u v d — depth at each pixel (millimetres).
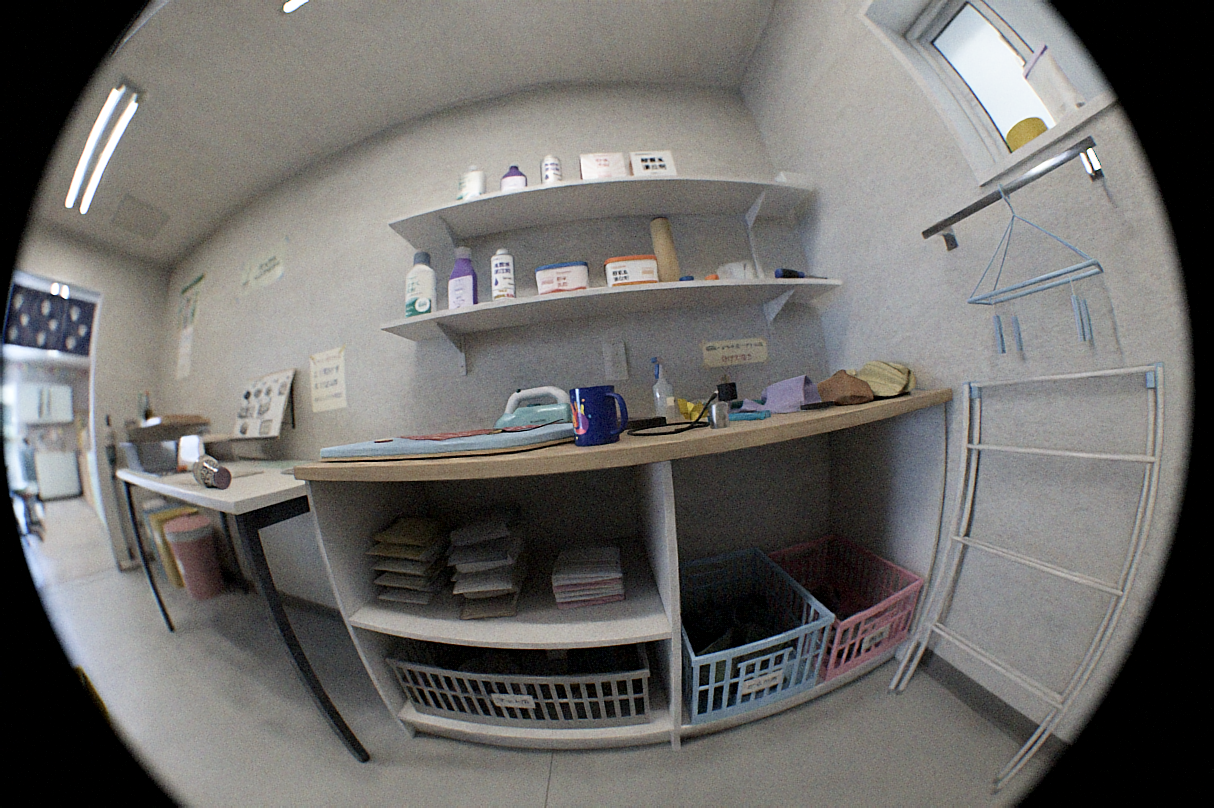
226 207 1041
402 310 1069
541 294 894
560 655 813
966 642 276
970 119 285
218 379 1058
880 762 218
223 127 554
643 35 866
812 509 1031
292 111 750
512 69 1000
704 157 1101
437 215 887
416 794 293
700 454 499
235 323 1073
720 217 1086
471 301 918
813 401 760
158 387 1056
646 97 1120
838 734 368
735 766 392
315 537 1022
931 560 511
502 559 619
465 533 640
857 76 488
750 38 814
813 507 1032
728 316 1067
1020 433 308
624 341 1062
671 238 984
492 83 1059
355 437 1046
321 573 1013
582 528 1032
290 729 325
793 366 1058
